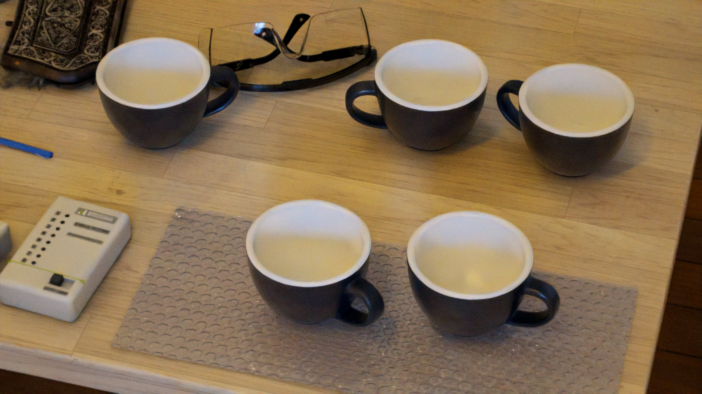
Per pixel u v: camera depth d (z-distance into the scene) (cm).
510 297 138.6
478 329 140.3
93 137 160.4
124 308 145.6
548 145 152.7
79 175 156.9
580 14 173.4
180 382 140.2
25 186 155.8
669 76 166.7
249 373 140.7
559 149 152.4
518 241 142.3
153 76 161.7
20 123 161.7
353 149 159.4
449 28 171.8
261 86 163.8
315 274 146.7
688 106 163.7
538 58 168.6
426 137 155.8
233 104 163.7
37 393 239.0
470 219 144.0
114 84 159.7
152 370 140.8
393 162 158.2
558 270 148.8
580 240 151.3
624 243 151.1
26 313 145.1
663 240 151.3
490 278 145.6
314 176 156.9
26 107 163.3
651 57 168.7
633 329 144.1
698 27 172.0
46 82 165.1
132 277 148.1
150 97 162.1
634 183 156.3
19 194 155.1
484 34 171.1
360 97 164.5
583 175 156.8
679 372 241.9
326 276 146.5
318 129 161.3
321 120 162.2
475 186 156.0
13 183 156.1
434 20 172.6
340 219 144.6
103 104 156.3
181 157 158.6
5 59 165.5
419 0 174.9
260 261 144.2
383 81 158.6
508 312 139.9
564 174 155.6
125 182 156.2
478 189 155.7
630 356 142.0
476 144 159.9
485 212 153.7
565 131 151.2
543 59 168.5
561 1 174.8
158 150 159.2
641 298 146.5
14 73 166.7
